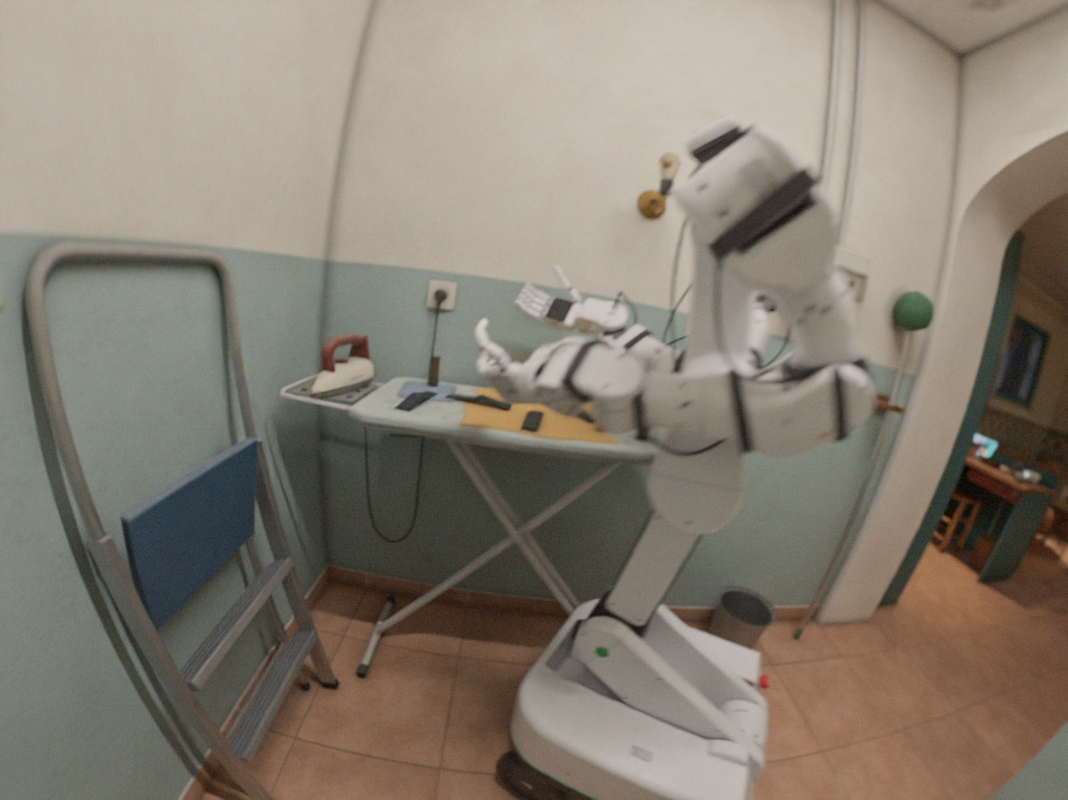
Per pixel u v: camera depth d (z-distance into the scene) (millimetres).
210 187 574
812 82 963
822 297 381
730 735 664
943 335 1173
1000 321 1256
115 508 472
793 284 383
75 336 372
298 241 933
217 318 688
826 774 856
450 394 1038
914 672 1231
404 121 1000
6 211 234
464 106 995
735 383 478
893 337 1223
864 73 938
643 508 1383
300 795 682
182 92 430
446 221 1096
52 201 289
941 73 907
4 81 178
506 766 787
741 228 380
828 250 356
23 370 298
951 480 1487
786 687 1214
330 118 903
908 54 897
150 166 427
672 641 859
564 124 1021
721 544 1444
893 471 1337
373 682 1067
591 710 744
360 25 861
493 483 1118
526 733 722
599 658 778
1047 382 3478
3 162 212
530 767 732
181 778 538
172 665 460
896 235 1112
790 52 933
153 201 456
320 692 981
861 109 981
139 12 291
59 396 330
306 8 623
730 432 492
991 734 856
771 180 357
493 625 1410
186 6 356
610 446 871
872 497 1421
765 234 410
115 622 453
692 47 943
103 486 447
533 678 810
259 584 760
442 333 1191
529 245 1125
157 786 466
